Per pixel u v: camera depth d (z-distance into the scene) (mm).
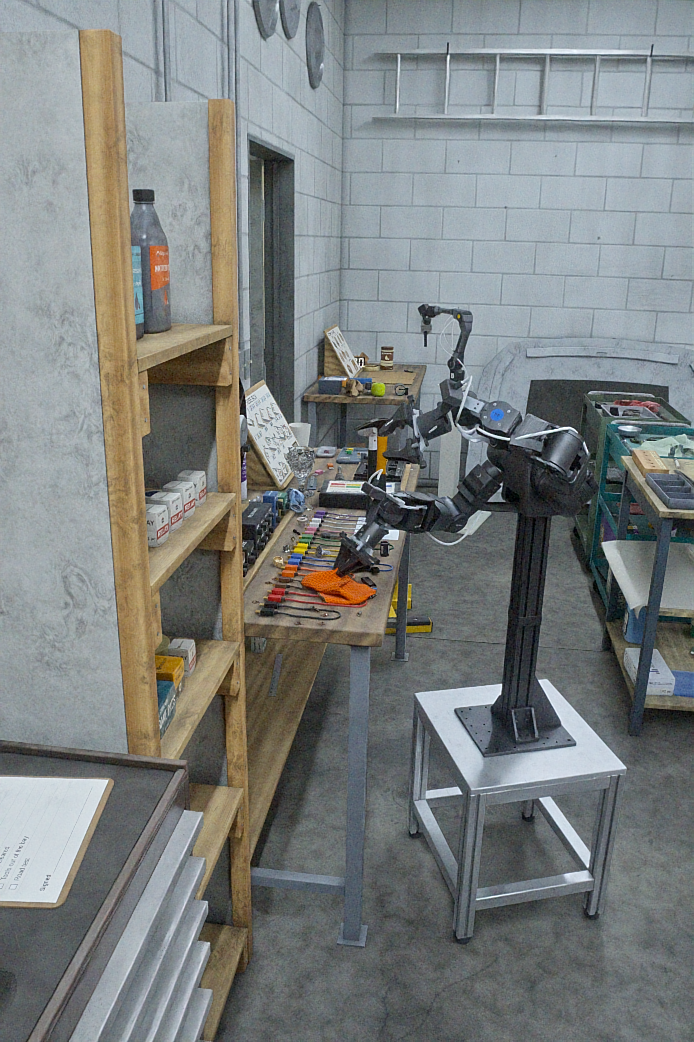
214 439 1623
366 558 1950
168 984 1019
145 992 920
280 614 1851
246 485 2653
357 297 5613
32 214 1003
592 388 5486
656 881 2294
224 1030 1829
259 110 3231
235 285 1517
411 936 2099
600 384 5477
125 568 1138
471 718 2195
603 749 2085
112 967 861
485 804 1950
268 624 1806
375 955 2040
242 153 3034
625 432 3873
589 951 2059
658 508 2721
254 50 3096
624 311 5407
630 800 2636
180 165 1470
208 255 1514
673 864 2359
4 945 821
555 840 2453
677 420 4321
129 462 1088
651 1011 1890
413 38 5071
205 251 1512
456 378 4982
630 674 3108
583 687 3314
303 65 3983
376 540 1967
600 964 2020
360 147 5313
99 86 946
